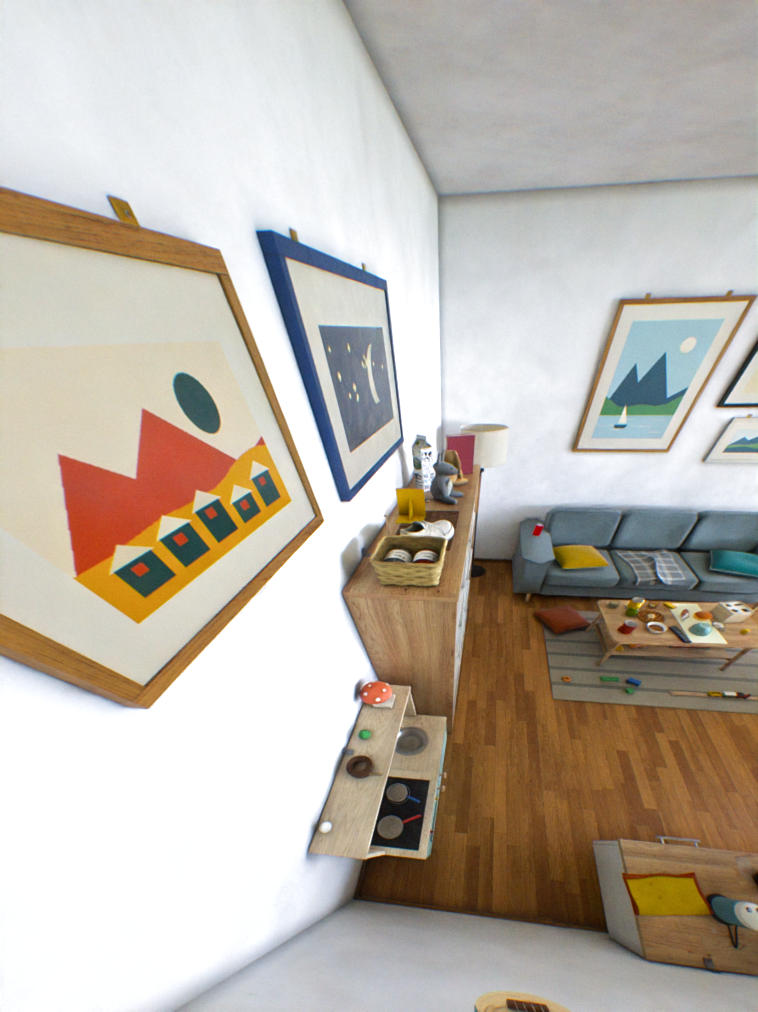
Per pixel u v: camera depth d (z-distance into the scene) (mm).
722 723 2087
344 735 1114
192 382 396
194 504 417
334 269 679
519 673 2422
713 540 2813
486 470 2738
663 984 841
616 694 2260
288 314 571
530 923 1364
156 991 465
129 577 349
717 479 2618
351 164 753
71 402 285
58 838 328
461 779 1857
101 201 307
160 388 359
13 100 248
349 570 1001
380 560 971
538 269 1763
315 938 890
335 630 946
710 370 2038
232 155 441
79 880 351
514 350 2060
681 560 2808
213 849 548
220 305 424
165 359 361
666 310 1836
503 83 877
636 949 1089
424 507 1297
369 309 889
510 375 2171
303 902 929
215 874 559
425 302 1582
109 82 304
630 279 1762
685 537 2810
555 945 1083
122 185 322
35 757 303
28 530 267
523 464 2665
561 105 969
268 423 538
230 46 421
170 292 359
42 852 316
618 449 2478
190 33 370
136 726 395
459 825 1684
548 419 2370
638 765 1897
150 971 452
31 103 257
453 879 1518
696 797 1762
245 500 505
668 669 2416
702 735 2028
